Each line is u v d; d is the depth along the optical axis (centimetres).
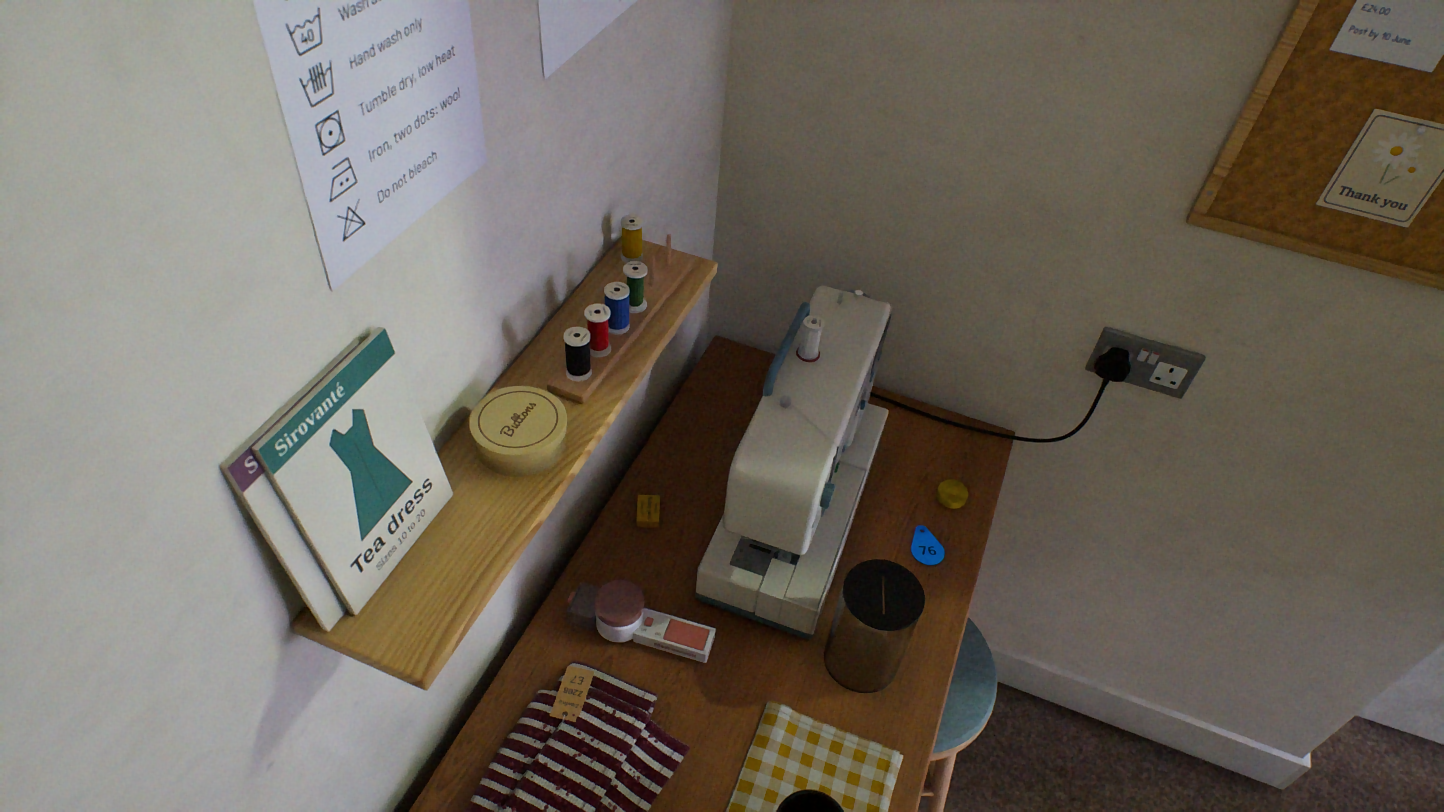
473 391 95.9
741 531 117.8
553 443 89.7
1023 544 179.2
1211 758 198.4
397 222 74.5
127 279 52.9
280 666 79.5
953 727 150.6
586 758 111.8
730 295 165.6
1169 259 130.7
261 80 57.2
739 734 118.3
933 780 168.0
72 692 58.9
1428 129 107.5
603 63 99.3
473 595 81.5
